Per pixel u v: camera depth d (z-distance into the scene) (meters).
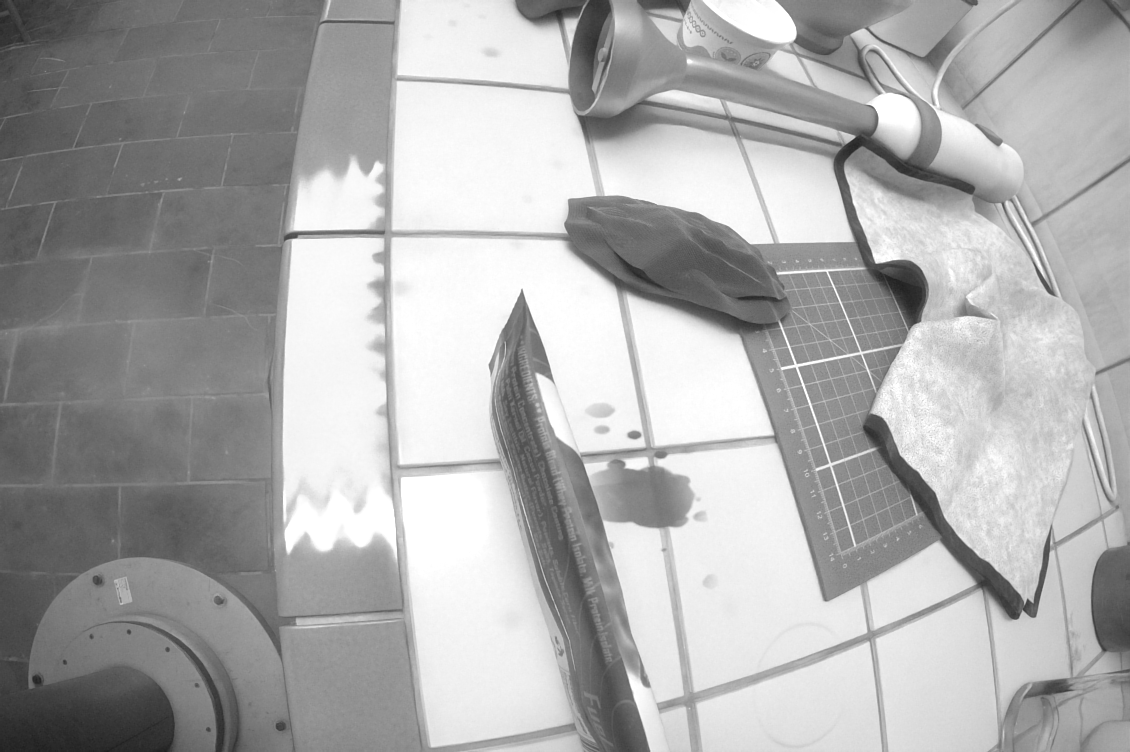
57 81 1.078
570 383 0.219
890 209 0.323
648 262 0.228
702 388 0.236
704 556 0.211
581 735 0.160
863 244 0.296
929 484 0.243
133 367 0.944
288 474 0.178
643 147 0.278
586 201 0.243
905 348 0.261
